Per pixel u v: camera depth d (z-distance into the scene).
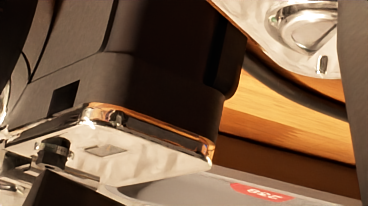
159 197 0.484
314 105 0.350
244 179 0.404
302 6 0.125
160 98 0.188
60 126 0.191
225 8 0.132
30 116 0.208
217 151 0.412
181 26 0.196
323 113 0.354
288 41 0.134
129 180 0.220
